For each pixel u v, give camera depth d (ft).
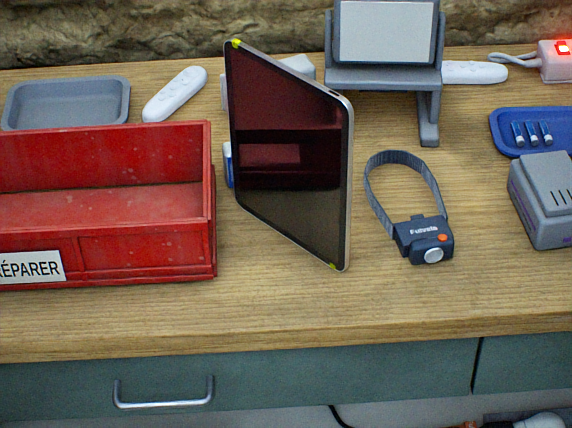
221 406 4.065
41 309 3.713
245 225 4.011
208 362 3.856
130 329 3.640
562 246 3.872
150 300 3.738
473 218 4.017
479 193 4.121
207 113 4.524
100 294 3.762
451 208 4.060
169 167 4.101
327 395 4.054
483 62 4.650
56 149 3.997
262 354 3.841
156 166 4.093
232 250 3.914
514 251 3.884
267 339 3.669
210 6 4.750
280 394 4.030
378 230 3.978
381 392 4.063
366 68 4.262
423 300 3.715
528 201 3.870
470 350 3.904
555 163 3.931
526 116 4.438
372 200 4.030
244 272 3.831
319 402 4.085
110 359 3.810
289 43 4.924
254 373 3.922
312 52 4.957
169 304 3.722
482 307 3.685
